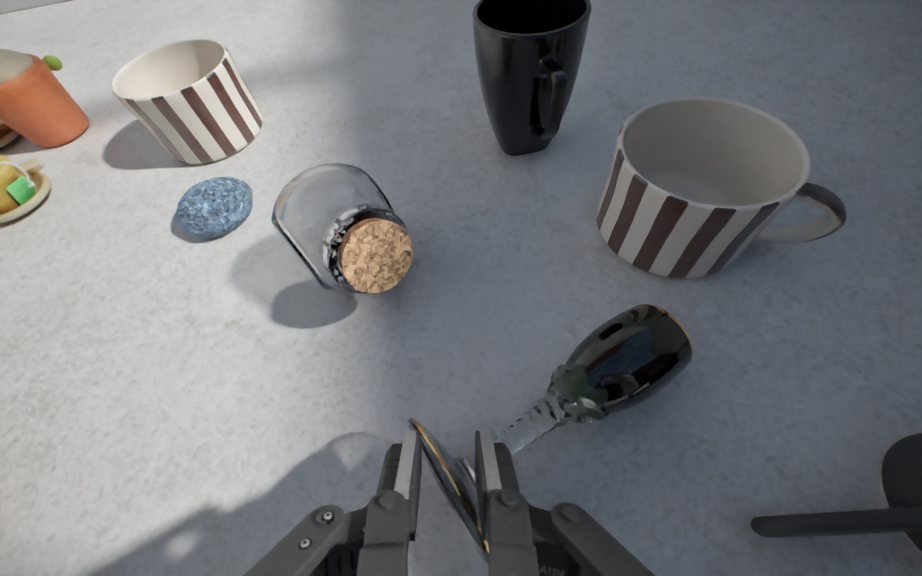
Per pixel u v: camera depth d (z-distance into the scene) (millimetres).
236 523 205
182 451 228
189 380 253
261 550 197
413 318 262
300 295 281
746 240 227
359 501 205
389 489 134
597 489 198
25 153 416
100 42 552
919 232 261
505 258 282
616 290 259
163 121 332
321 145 374
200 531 205
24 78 364
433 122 377
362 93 417
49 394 257
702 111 255
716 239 219
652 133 268
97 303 295
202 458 225
